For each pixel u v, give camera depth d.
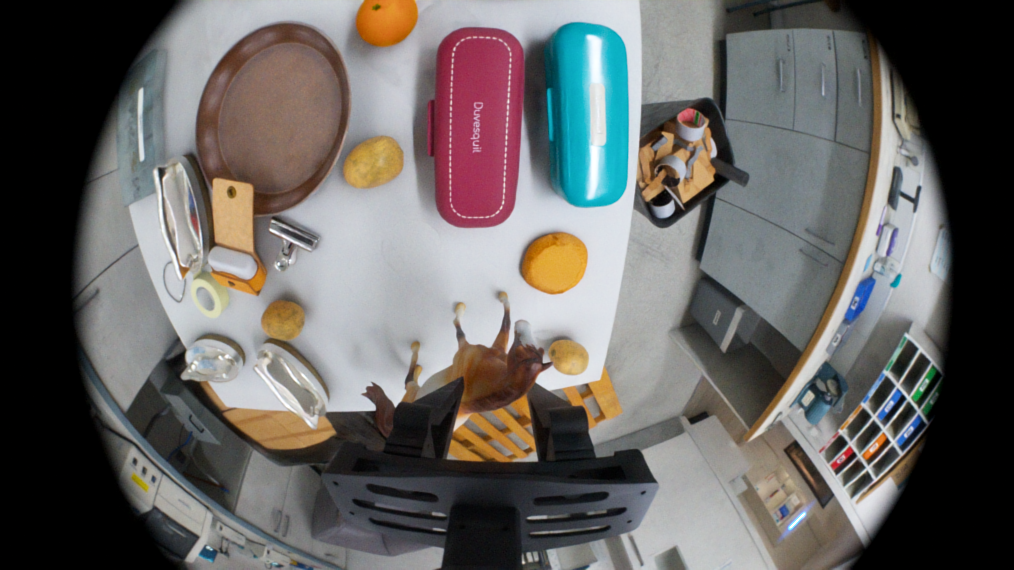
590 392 1.787
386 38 0.151
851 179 0.484
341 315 0.295
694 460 2.023
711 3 0.771
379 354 0.330
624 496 0.099
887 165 0.357
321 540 1.300
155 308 0.657
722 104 1.049
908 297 0.458
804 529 2.190
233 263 0.198
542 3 0.179
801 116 0.613
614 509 0.109
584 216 0.292
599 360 0.406
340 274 0.272
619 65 0.183
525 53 0.204
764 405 1.143
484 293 0.315
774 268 0.918
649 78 0.984
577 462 0.117
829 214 0.613
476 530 0.086
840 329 0.700
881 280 0.596
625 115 0.206
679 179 0.716
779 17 0.707
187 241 0.181
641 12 0.817
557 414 0.139
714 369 1.435
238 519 0.765
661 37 0.883
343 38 0.164
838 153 0.508
